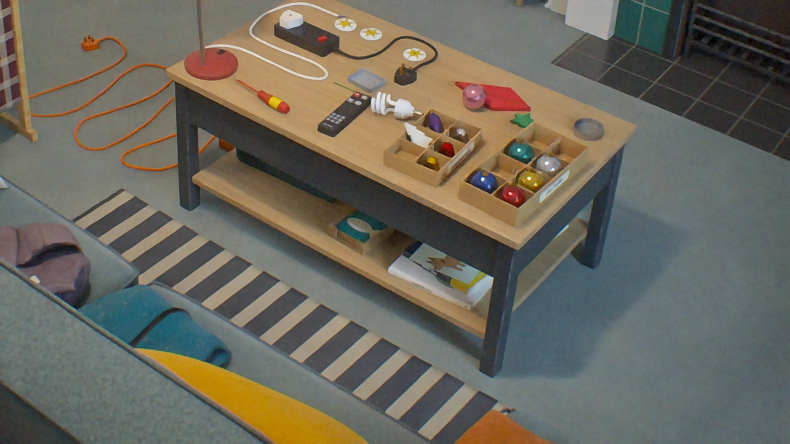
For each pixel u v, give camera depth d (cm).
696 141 352.9
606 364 274.5
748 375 270.5
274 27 313.2
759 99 372.5
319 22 321.4
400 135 271.9
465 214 254.9
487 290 279.9
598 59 390.5
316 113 285.4
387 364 273.8
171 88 369.3
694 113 364.9
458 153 266.8
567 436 180.1
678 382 269.1
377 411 207.1
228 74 297.0
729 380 269.3
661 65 388.5
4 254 220.2
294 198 308.0
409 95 293.1
